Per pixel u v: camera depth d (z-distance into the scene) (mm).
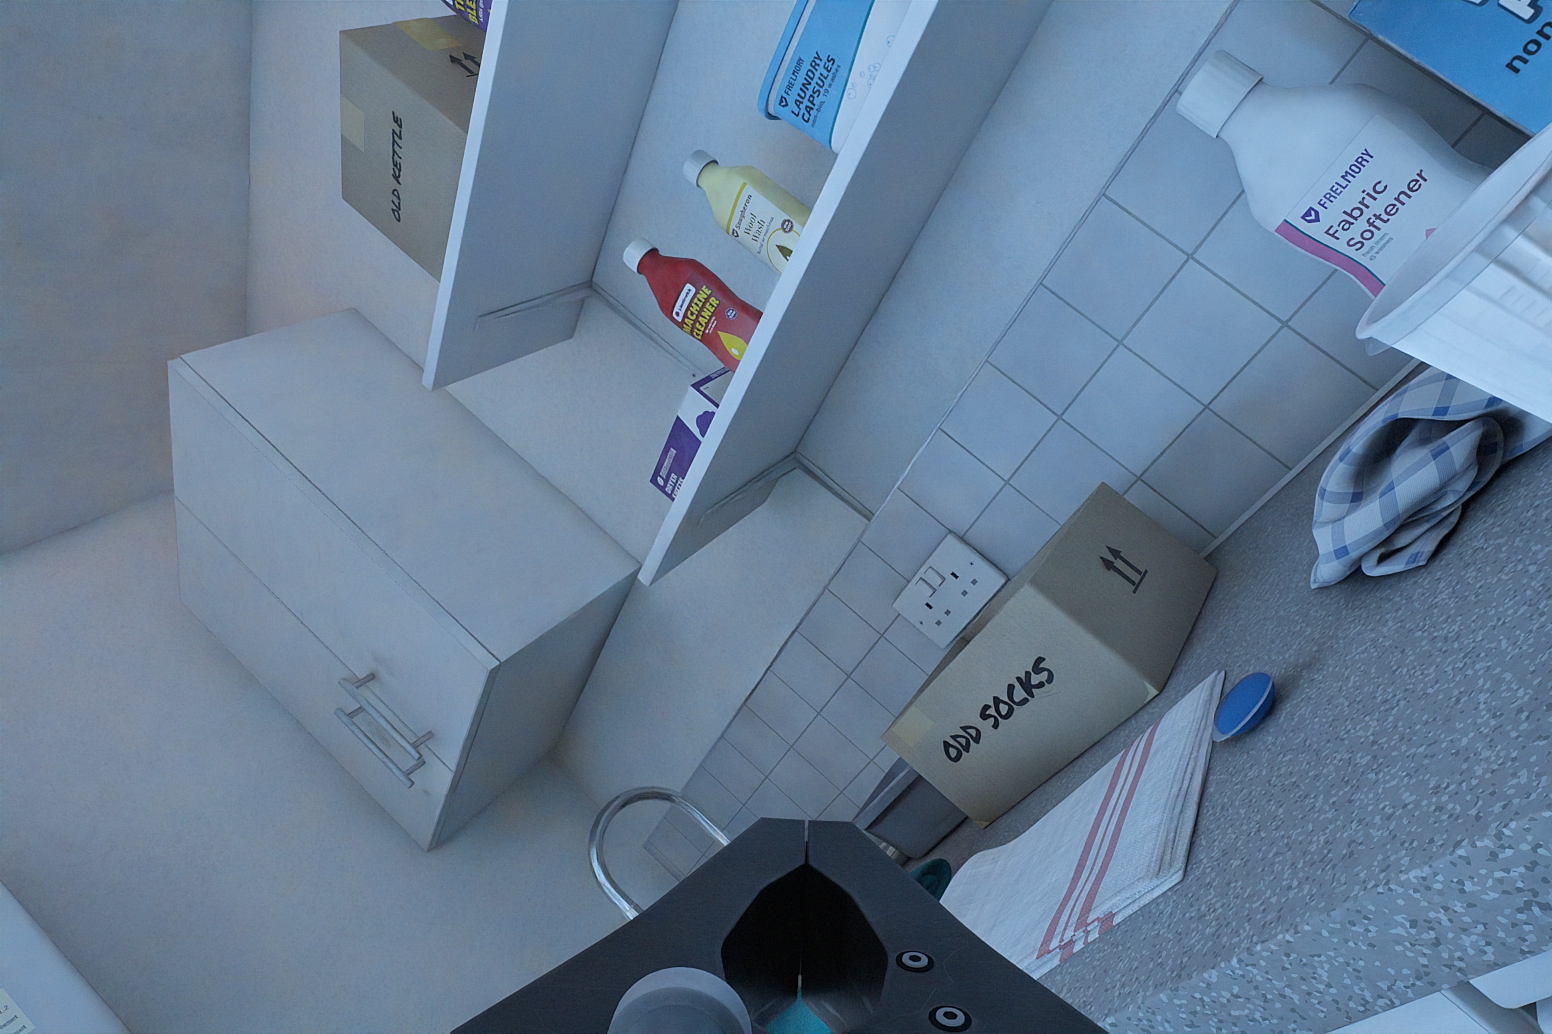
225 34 1351
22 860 1377
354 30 982
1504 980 337
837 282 853
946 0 633
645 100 1059
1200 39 759
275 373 1373
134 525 1791
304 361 1411
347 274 1506
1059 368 932
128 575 1722
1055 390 944
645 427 1291
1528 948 287
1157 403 895
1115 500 845
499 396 1432
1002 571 1070
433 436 1418
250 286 1675
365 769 1556
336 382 1410
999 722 810
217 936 1413
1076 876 548
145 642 1656
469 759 1390
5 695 1510
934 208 939
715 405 990
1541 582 358
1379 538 475
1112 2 781
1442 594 423
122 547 1753
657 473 1086
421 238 1069
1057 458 974
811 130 792
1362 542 479
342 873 1540
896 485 1096
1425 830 307
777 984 159
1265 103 658
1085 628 717
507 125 913
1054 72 827
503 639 1234
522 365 1373
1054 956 499
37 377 1480
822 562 1223
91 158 1321
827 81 763
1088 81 816
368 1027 1415
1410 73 692
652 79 1043
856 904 149
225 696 1650
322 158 1416
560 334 1257
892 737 897
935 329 995
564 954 1597
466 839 1657
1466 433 450
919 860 1059
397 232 1090
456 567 1278
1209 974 359
